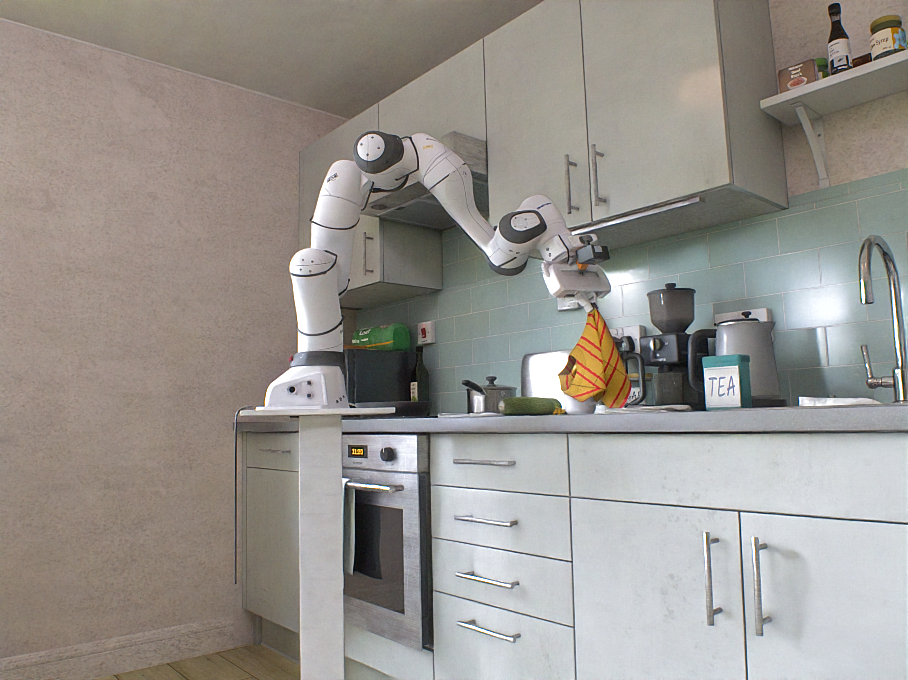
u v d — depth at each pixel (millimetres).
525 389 2128
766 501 1217
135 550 2561
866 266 1364
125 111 2696
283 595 2538
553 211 1660
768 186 1715
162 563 2620
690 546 1324
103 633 2457
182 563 2670
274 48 2719
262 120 3091
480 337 2648
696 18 1664
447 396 2775
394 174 1720
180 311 2767
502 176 2154
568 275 1591
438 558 1886
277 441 2635
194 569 2697
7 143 2410
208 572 2732
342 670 1590
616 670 1432
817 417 1122
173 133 2816
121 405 2583
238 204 2976
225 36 2619
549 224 1644
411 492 1924
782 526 1193
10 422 2336
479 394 2263
